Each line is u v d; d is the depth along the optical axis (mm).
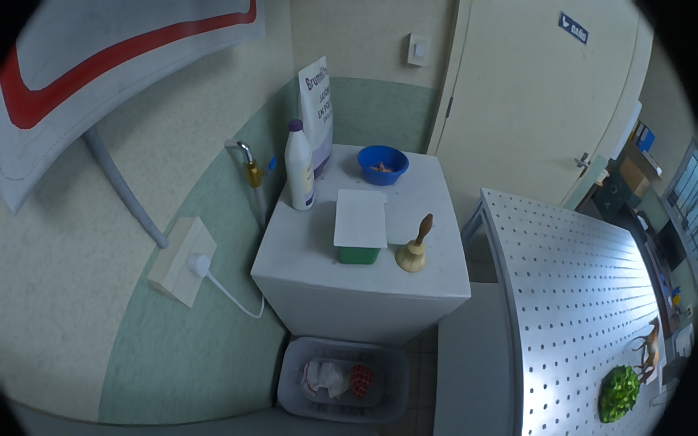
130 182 216
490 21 438
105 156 156
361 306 597
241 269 594
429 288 514
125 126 185
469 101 707
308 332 942
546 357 336
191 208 362
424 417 911
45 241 93
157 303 280
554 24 323
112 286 192
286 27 577
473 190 1041
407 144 963
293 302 644
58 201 108
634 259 469
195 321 384
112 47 68
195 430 269
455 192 1073
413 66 686
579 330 355
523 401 287
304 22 596
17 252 55
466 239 828
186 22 127
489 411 716
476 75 618
